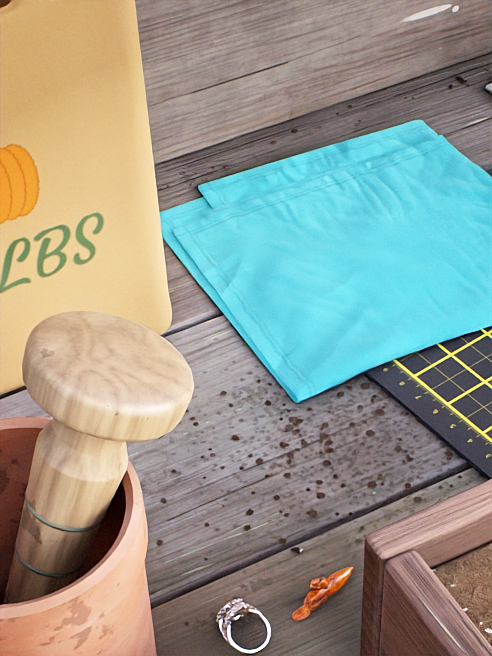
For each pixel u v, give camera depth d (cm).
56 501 47.1
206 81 76.7
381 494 62.4
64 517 47.5
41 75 55.8
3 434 50.6
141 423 43.7
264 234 74.3
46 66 55.6
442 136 79.7
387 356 66.8
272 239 73.9
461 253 72.3
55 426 46.2
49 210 60.8
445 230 73.6
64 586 50.4
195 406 66.3
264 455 64.1
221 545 60.6
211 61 75.9
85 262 63.9
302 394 65.7
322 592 58.0
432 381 66.7
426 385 66.5
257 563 60.0
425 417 65.1
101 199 61.8
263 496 62.5
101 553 54.8
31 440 51.0
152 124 77.0
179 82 75.9
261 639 57.3
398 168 77.9
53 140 58.3
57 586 50.1
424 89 83.9
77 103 57.6
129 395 43.4
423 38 82.5
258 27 75.9
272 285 71.0
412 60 83.3
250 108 79.6
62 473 46.2
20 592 50.4
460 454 63.7
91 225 62.6
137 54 57.4
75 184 60.5
